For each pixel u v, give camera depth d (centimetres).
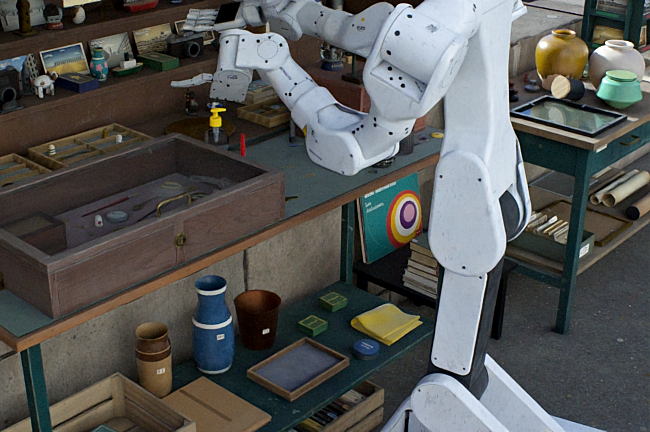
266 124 266.7
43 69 259.6
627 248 406.3
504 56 184.2
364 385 292.3
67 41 262.8
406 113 166.3
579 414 297.9
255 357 269.2
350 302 298.4
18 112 237.5
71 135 252.8
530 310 357.3
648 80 373.6
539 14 418.7
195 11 248.4
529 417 216.1
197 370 262.7
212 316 253.9
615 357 328.1
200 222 194.8
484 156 181.7
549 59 350.4
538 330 344.2
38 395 175.8
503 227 186.2
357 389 295.1
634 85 334.8
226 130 262.5
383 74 166.4
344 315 291.1
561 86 341.5
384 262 326.3
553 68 351.0
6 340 168.6
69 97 248.0
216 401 247.8
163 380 247.4
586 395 307.4
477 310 198.7
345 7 345.7
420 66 161.0
